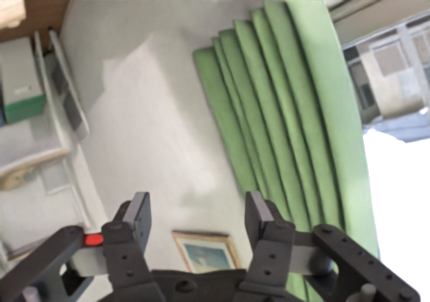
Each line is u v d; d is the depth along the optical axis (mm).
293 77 494
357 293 83
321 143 511
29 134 1840
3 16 390
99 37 1252
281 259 86
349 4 459
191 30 770
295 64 499
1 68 1460
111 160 1578
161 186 1196
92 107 1580
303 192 585
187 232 1154
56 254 92
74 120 1849
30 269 81
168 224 1265
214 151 863
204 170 930
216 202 936
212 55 677
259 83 557
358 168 478
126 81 1156
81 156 2050
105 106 1415
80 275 107
